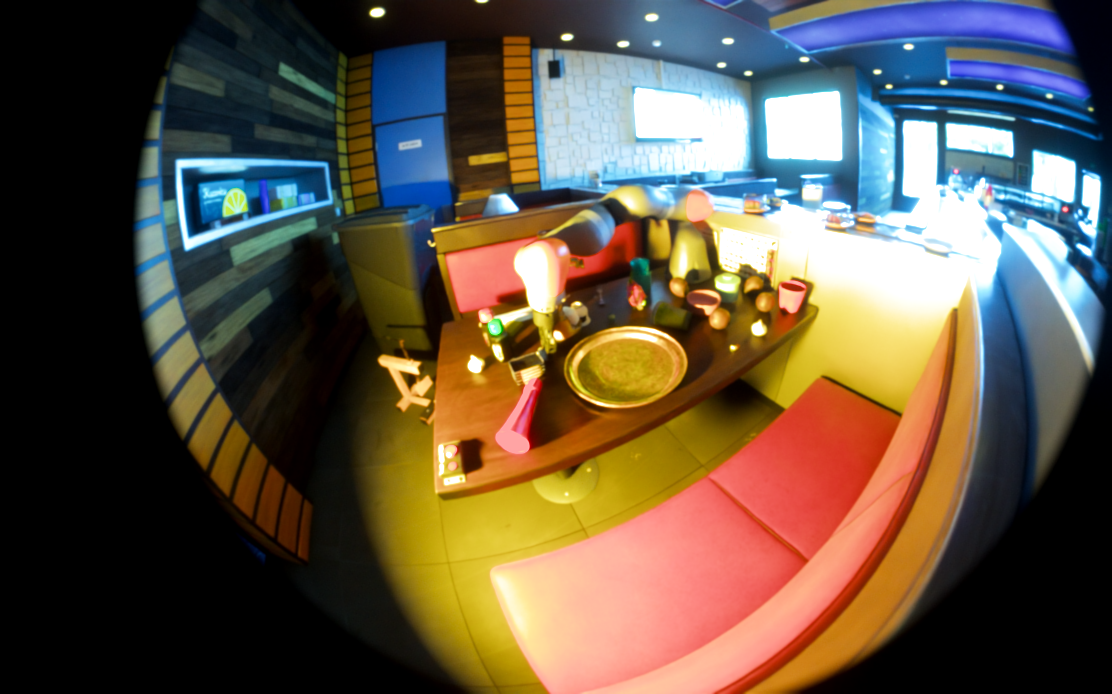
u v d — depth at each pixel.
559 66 3.142
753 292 1.116
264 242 0.803
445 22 1.997
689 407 0.641
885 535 0.108
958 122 3.559
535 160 3.205
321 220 1.566
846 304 0.847
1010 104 1.426
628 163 4.205
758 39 3.016
